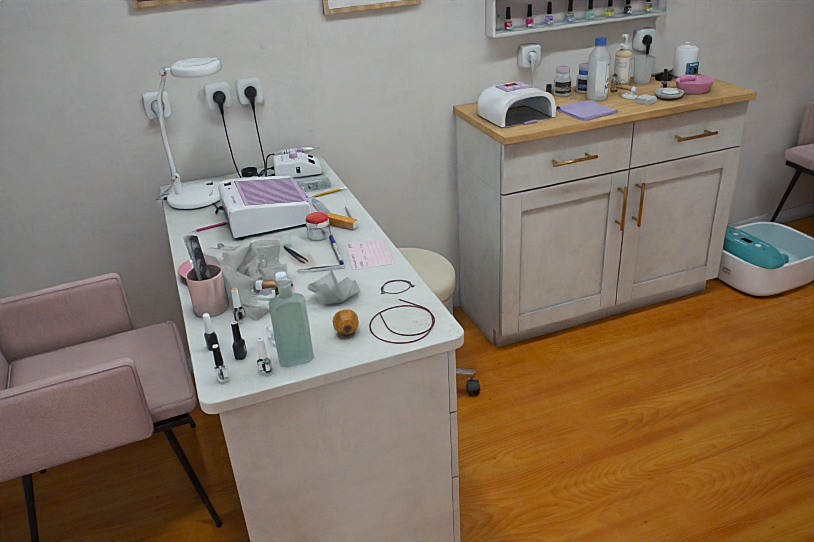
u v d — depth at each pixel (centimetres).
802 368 250.0
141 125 222.8
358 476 157.0
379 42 238.0
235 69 225.4
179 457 191.5
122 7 206.2
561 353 266.1
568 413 236.8
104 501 213.8
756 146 320.6
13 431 162.7
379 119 250.3
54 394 163.1
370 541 167.9
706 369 252.8
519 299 259.4
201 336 152.4
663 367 255.2
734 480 207.1
